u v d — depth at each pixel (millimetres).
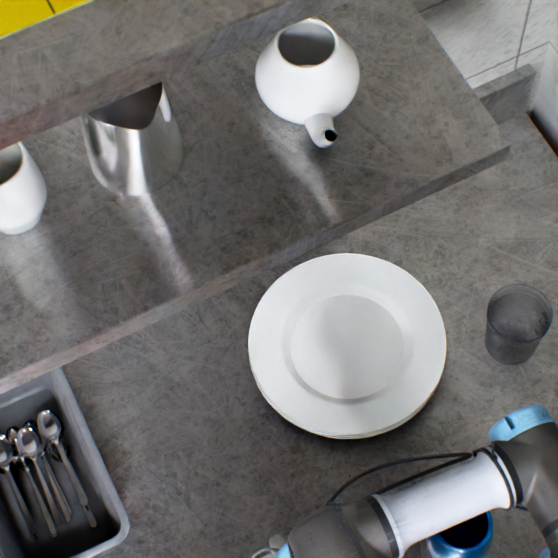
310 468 1631
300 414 1627
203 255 1199
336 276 1715
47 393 1689
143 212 1222
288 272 1716
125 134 1141
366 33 1306
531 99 1876
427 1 1527
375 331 1690
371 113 1263
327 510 1152
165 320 1732
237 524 1602
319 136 1181
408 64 1287
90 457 1575
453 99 1266
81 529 1605
